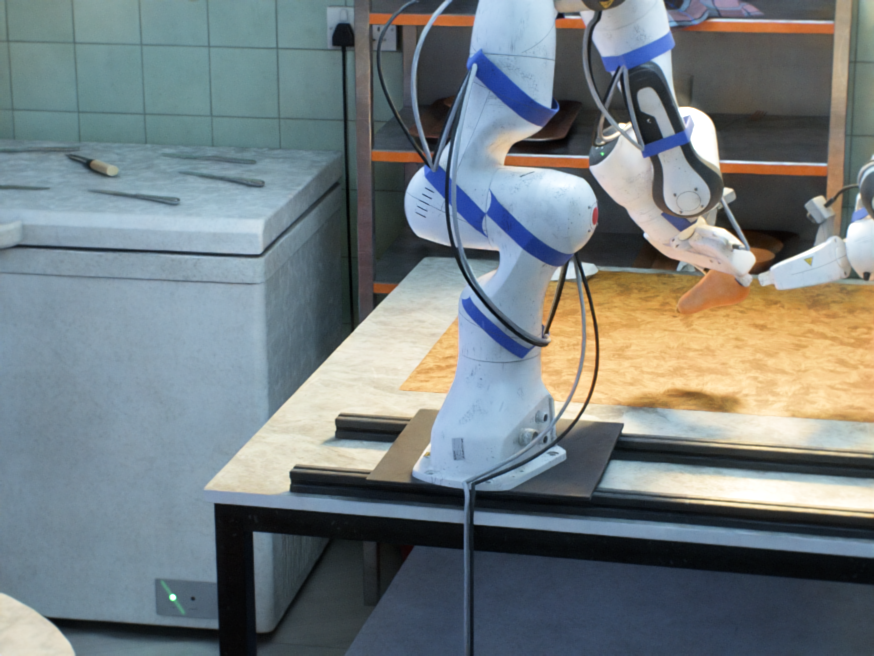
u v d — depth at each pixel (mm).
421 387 3228
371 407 3141
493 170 2732
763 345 3427
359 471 2795
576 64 4384
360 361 3359
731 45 4315
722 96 4347
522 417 2756
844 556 2650
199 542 4060
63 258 3944
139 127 4605
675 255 3244
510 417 2743
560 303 3671
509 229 2702
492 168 2735
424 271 3883
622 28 2873
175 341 3952
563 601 3747
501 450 2721
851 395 3180
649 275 3845
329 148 4540
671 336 3478
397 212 4551
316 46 4482
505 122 2699
